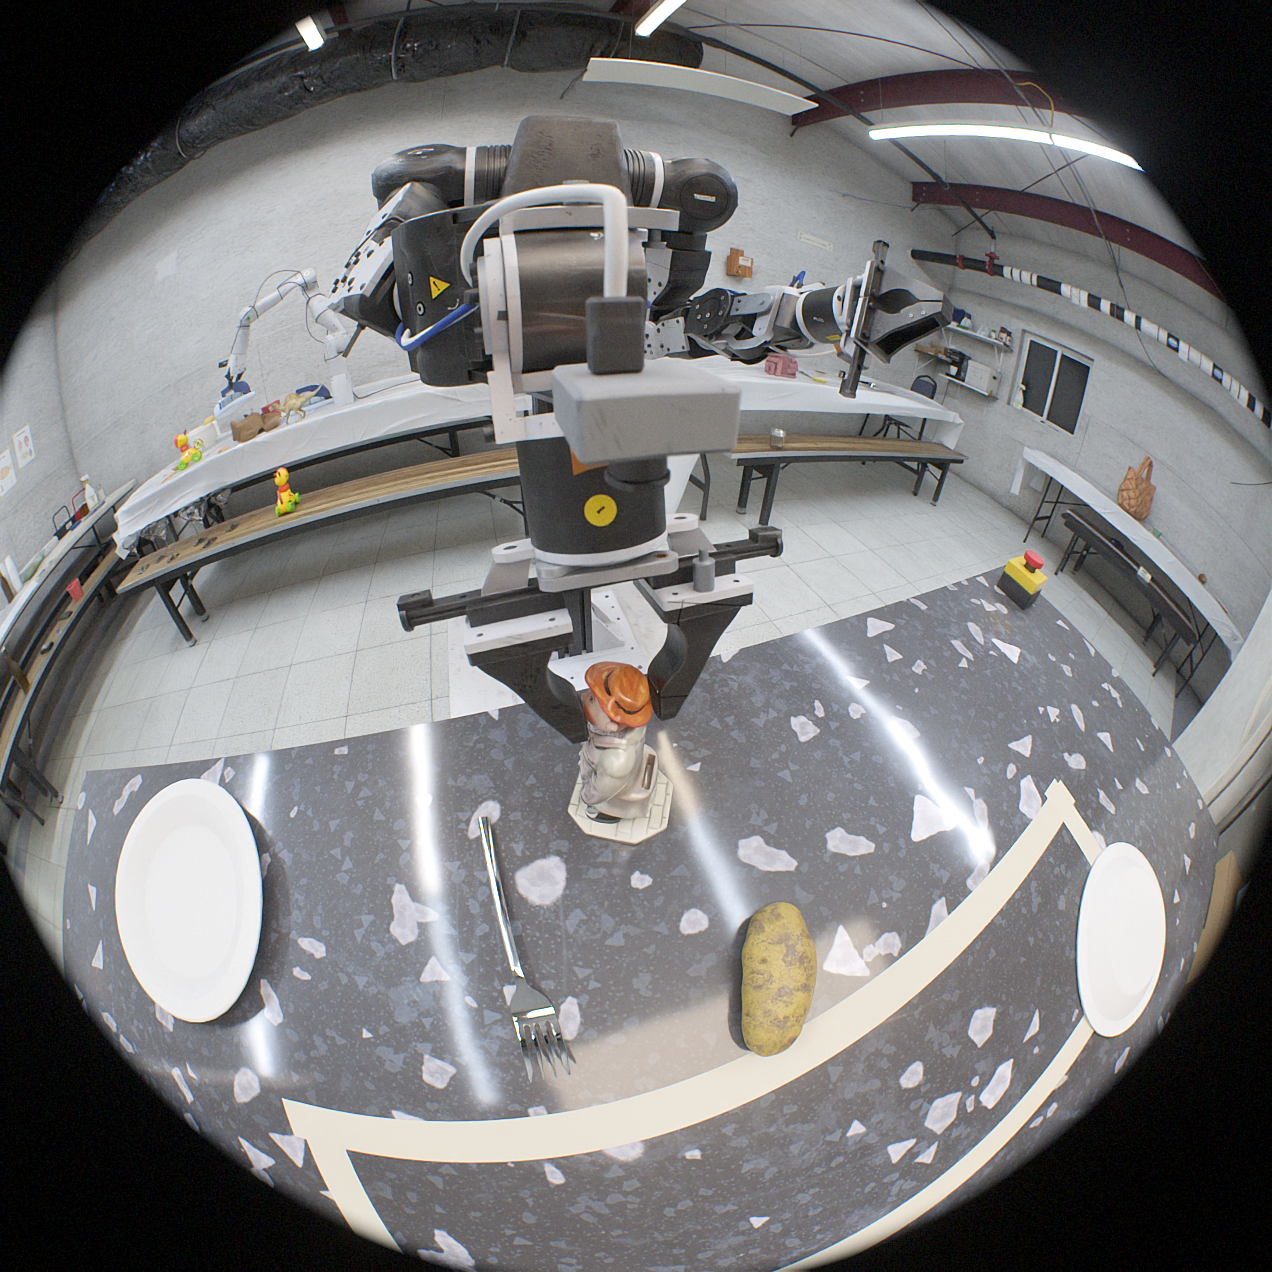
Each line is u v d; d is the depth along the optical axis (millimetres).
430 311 146
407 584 1652
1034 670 386
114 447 1153
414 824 257
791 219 2052
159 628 1314
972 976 151
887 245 235
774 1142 91
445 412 1419
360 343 1833
